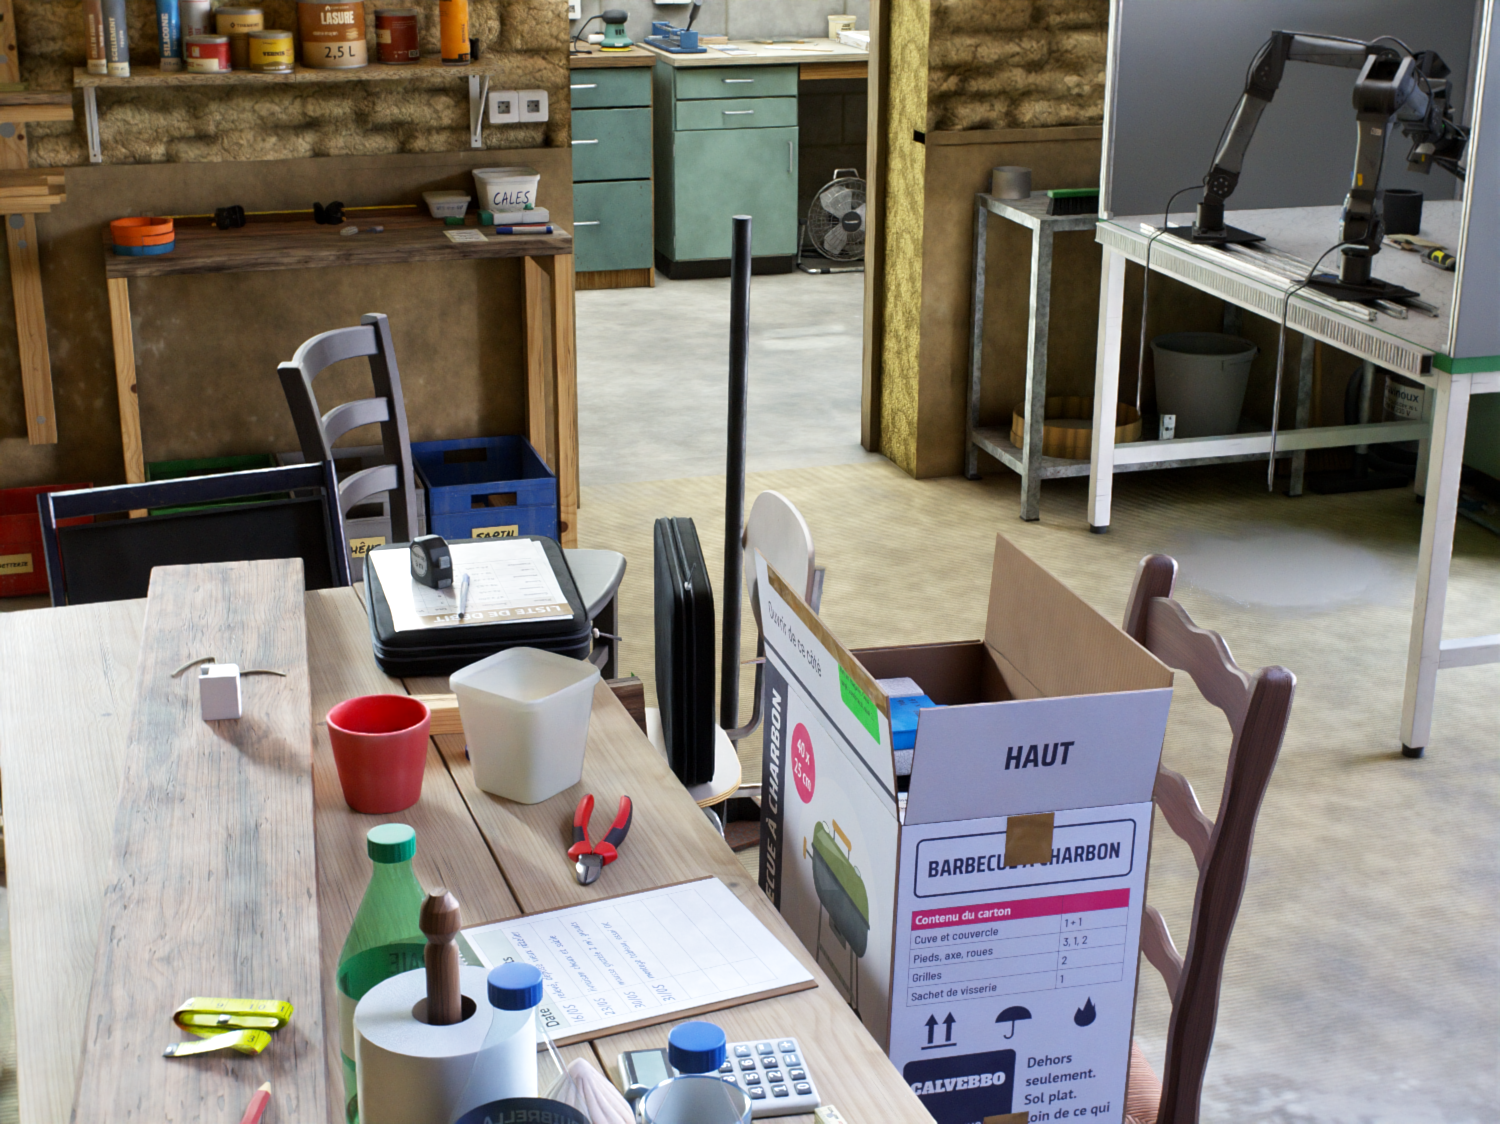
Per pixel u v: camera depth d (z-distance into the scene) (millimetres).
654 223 8706
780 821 2402
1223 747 4281
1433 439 4056
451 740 2412
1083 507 5757
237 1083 1692
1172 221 5274
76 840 2175
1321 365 6013
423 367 5499
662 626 3118
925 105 5668
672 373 7124
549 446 5661
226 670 2369
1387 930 3581
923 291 5822
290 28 5165
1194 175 5361
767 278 8579
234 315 5326
